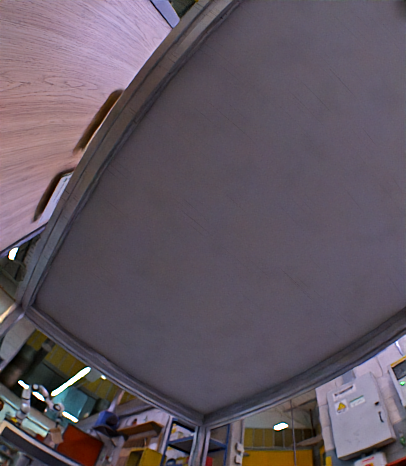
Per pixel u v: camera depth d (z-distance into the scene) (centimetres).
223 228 56.3
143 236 60.5
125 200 57.3
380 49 34.6
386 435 114.1
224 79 43.3
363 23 33.1
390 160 43.6
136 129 50.0
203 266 61.3
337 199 49.3
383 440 113.0
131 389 84.0
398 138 41.3
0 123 43.9
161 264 63.0
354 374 185.7
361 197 48.1
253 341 69.5
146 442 329.7
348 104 41.0
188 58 41.9
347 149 44.7
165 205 56.2
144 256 62.8
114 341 79.7
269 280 60.0
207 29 36.6
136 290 68.0
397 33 32.0
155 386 88.1
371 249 52.3
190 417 88.7
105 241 62.9
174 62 39.2
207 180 52.4
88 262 66.9
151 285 66.4
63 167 91.4
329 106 42.0
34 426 647.7
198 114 47.0
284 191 50.7
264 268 58.9
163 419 354.8
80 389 1077.2
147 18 55.6
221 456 220.8
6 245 91.4
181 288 65.1
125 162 53.4
